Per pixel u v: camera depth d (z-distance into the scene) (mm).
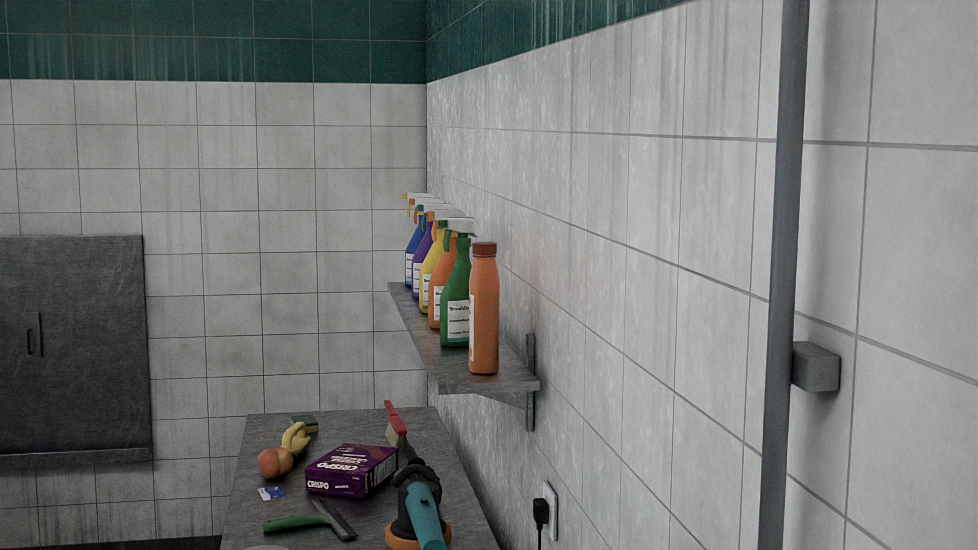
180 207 3599
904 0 735
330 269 3723
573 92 1654
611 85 1447
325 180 3673
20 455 3557
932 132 706
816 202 869
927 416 718
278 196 3653
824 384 833
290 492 2560
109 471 3692
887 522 771
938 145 699
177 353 3672
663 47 1233
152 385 3673
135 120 3531
